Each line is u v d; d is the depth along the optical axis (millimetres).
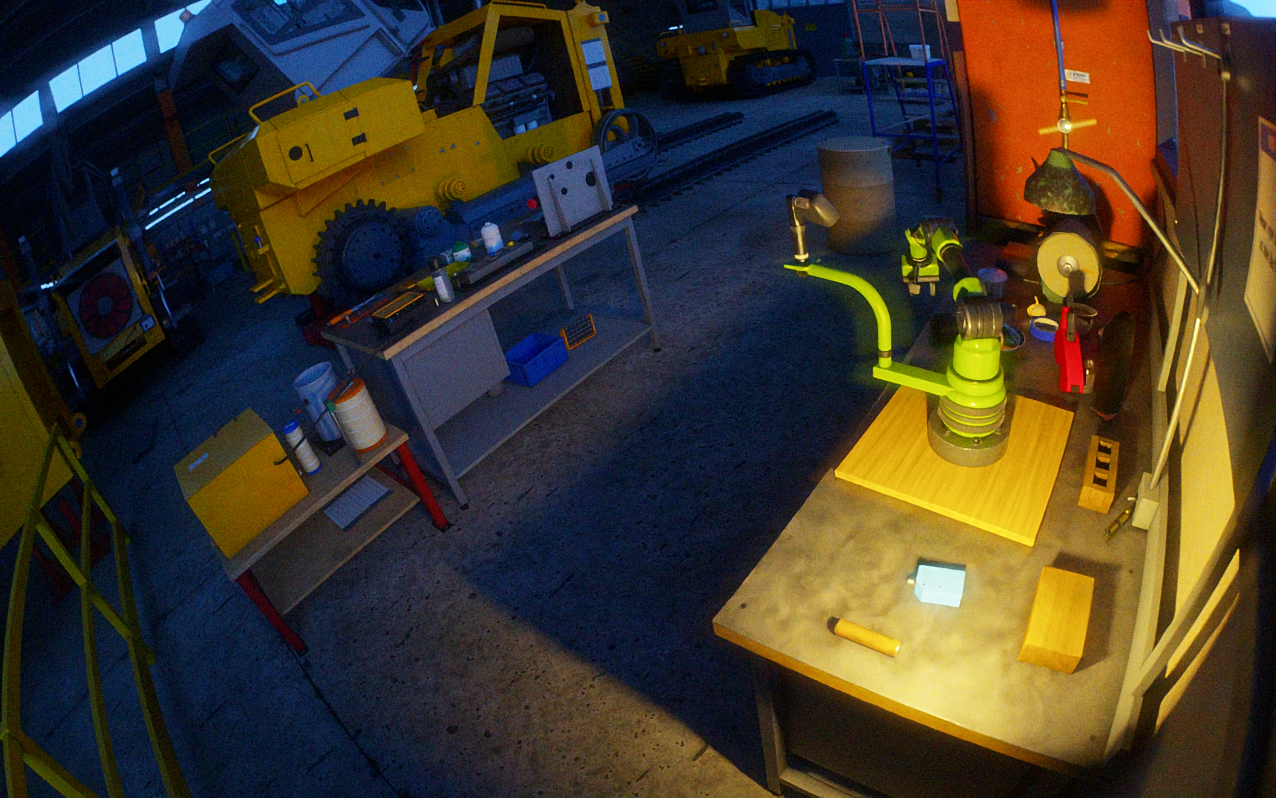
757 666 1032
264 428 2067
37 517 1627
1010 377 1289
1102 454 952
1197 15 517
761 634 924
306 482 2281
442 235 4494
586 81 5667
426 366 2504
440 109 5473
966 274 1009
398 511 2567
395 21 3869
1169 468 948
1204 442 701
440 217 4349
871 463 1152
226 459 1945
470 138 4963
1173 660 558
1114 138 1472
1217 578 405
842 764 1168
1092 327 1375
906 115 5378
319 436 2523
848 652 856
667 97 16152
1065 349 1163
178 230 11056
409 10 4018
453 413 2672
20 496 2478
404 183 4618
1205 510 620
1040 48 1467
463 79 5103
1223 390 454
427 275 2921
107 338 5597
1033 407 1159
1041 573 813
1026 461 1042
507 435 2864
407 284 2827
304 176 3403
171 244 10761
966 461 1068
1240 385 391
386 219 4173
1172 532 797
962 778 901
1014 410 1168
